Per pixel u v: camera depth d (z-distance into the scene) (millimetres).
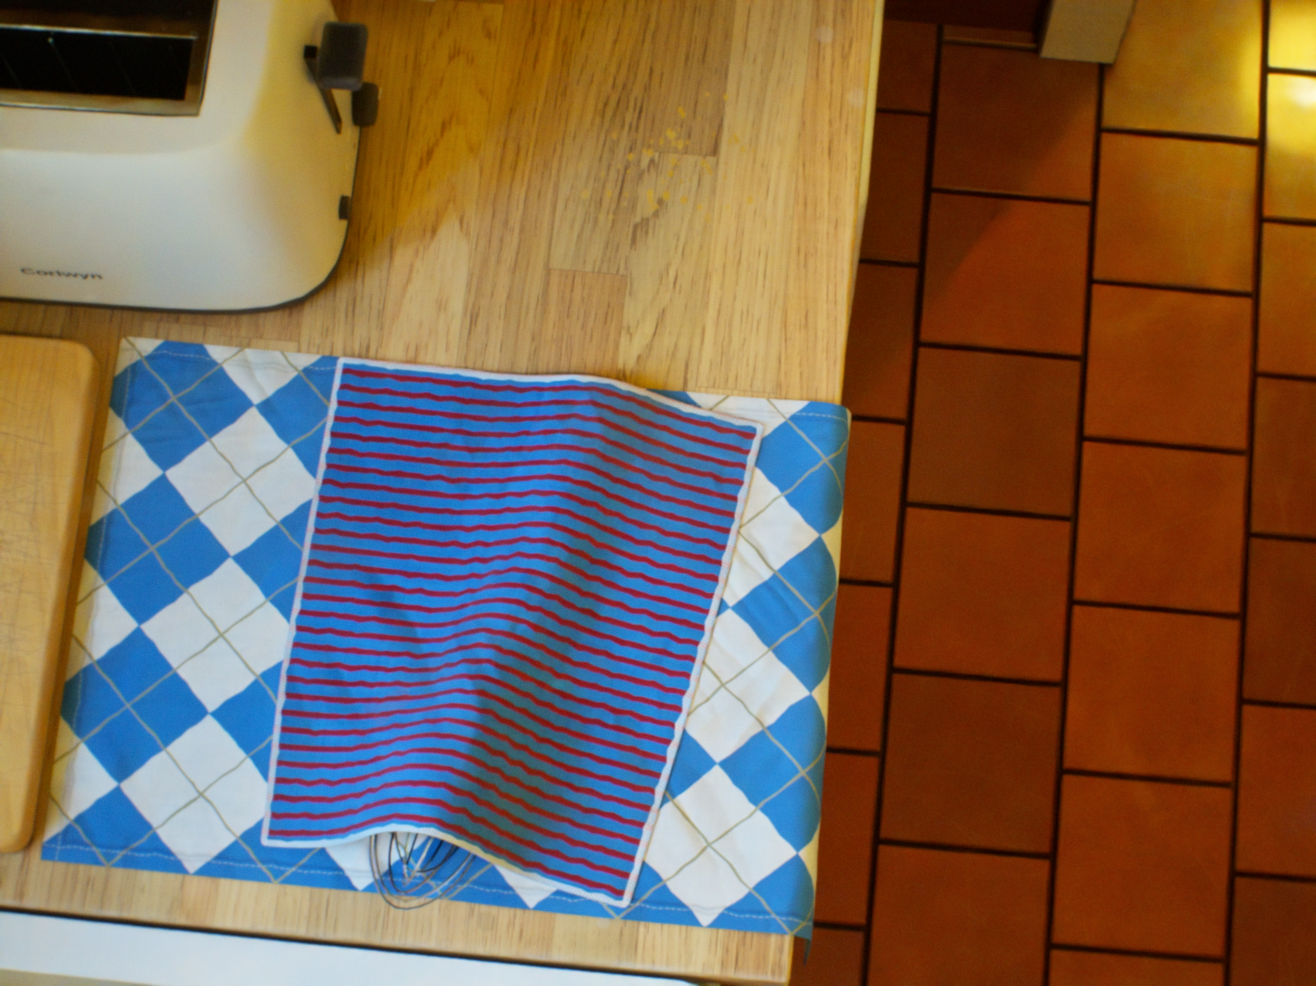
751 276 1377
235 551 1335
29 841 1294
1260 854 2201
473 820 1252
